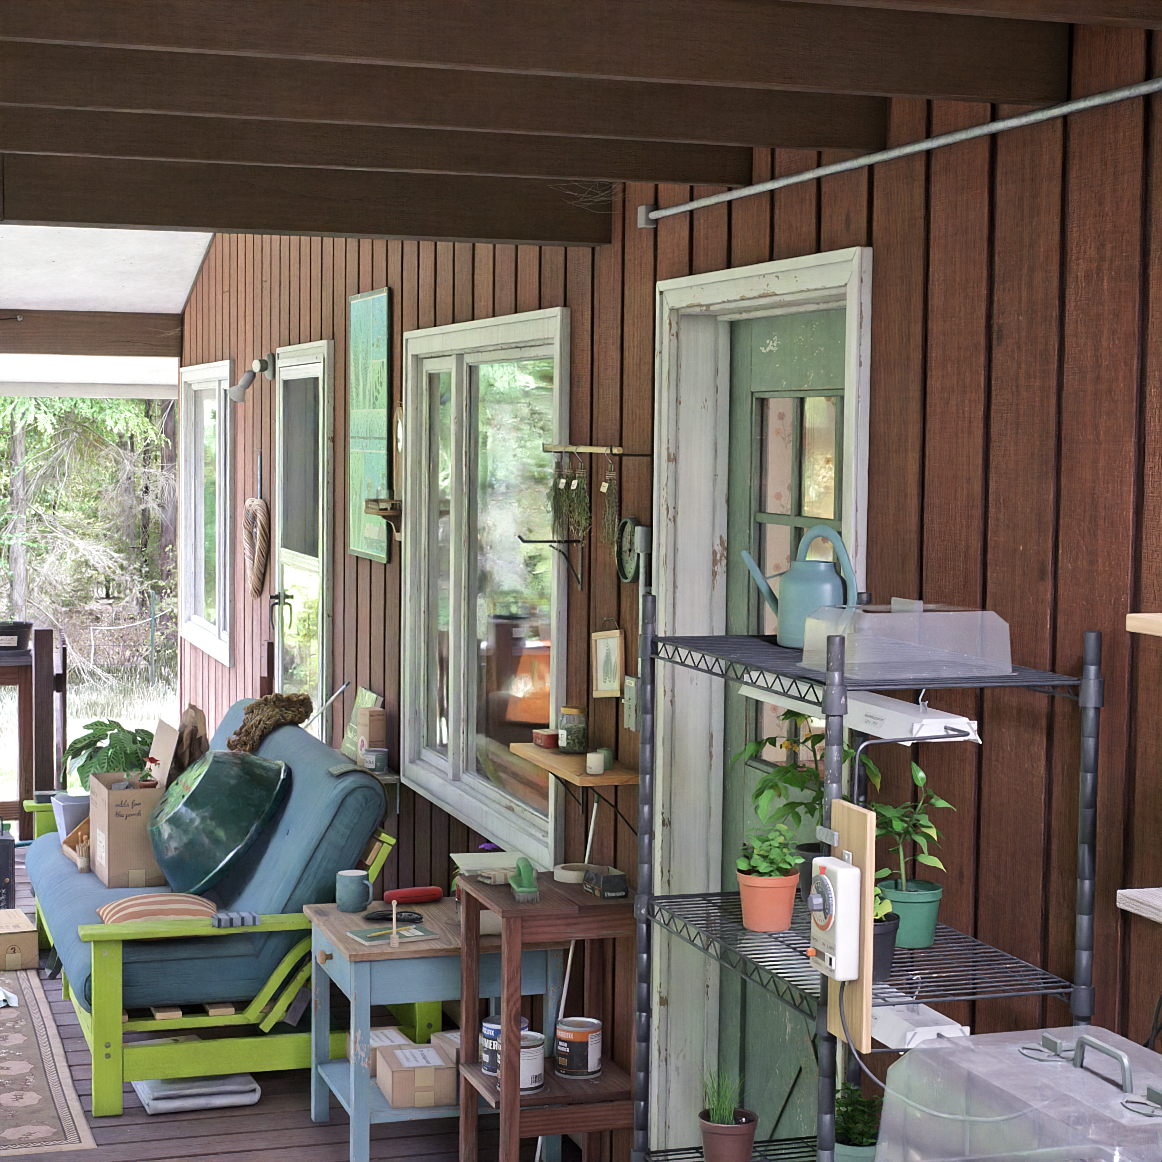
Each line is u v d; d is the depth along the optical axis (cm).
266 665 964.2
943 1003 369.3
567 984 540.3
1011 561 346.2
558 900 502.6
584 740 537.0
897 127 382.6
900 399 382.5
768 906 350.8
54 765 1017.6
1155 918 266.3
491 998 593.8
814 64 316.2
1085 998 317.2
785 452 554.3
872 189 394.7
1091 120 322.5
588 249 544.4
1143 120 309.7
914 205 376.7
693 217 479.1
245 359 1027.0
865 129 385.3
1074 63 326.8
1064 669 331.1
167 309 1214.1
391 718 751.3
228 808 630.1
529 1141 565.9
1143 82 305.9
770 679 366.7
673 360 485.5
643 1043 378.8
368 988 530.8
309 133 416.8
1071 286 328.2
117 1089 582.2
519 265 601.4
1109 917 319.8
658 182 439.9
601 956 537.4
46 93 342.9
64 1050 642.6
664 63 309.3
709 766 492.9
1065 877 331.4
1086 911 316.8
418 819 716.3
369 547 774.0
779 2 313.9
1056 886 334.0
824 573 354.6
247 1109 589.5
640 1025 378.6
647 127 373.1
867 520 398.0
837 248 406.4
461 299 659.4
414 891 580.3
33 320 1198.5
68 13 284.3
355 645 805.0
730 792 489.8
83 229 1091.6
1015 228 344.1
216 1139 564.1
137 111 349.3
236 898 636.5
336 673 837.6
